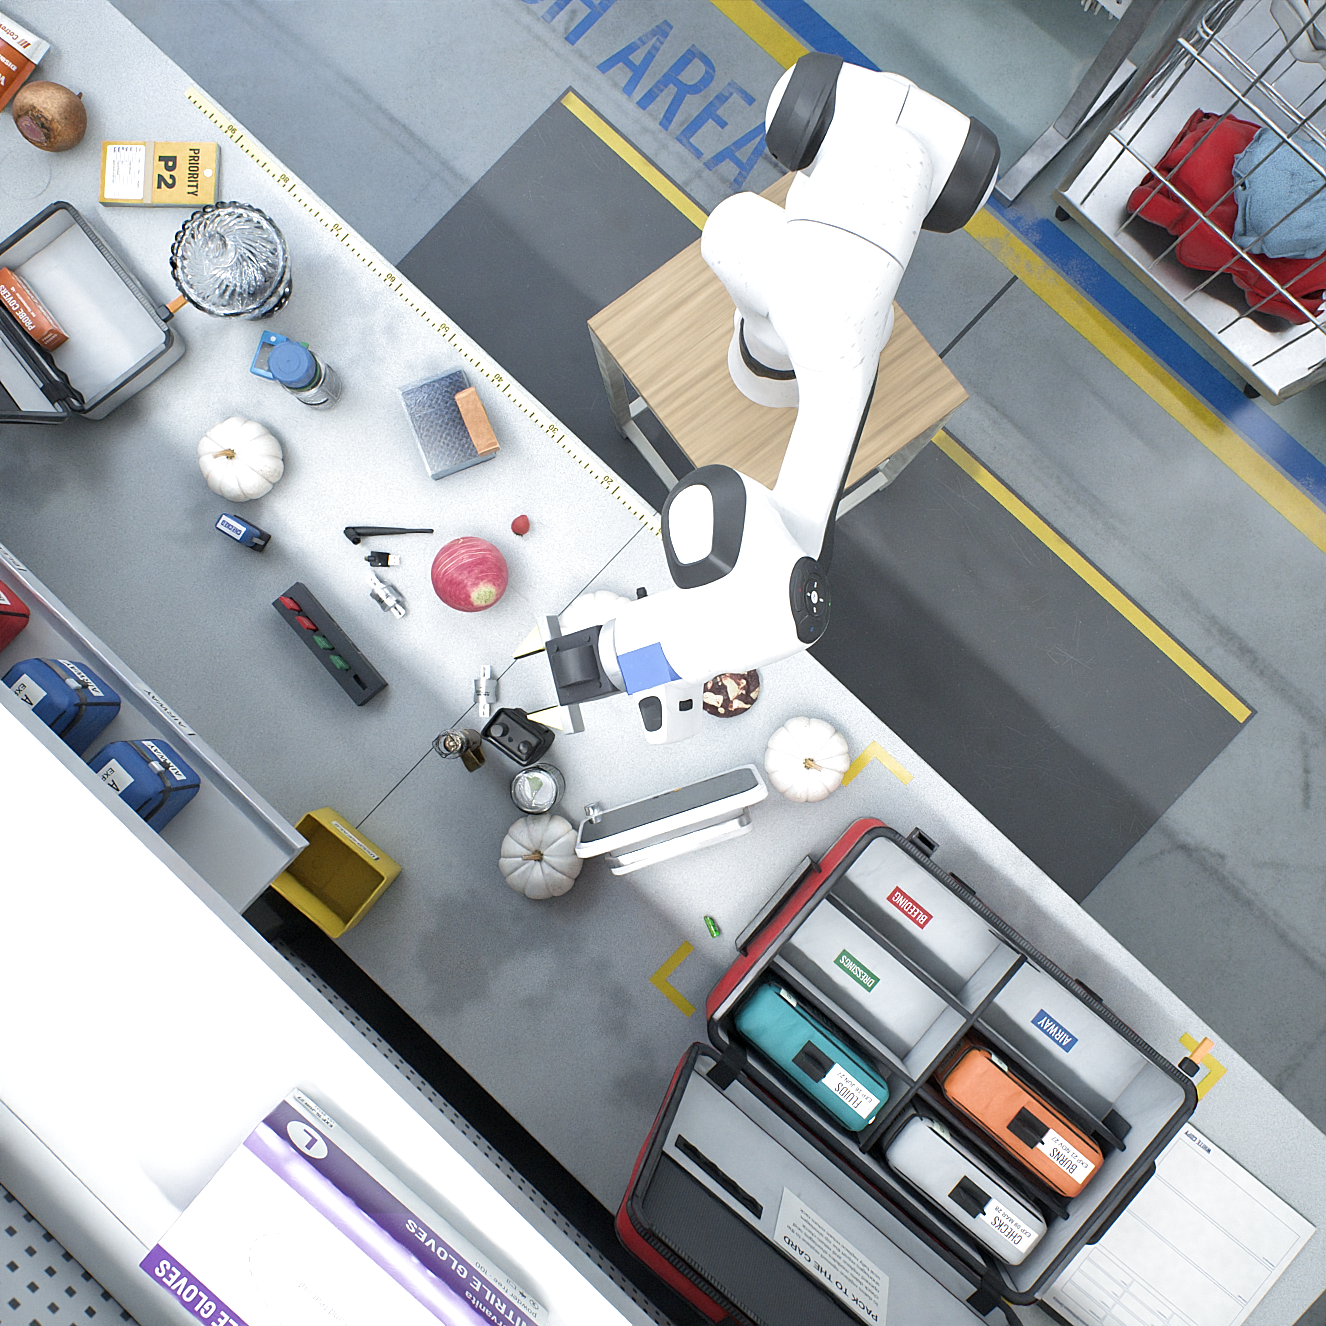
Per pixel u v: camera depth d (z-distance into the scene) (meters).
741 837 1.620
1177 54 2.124
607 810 1.618
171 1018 0.899
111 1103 0.896
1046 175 2.574
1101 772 2.498
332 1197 0.818
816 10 2.605
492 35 2.618
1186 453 2.535
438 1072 1.837
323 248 1.677
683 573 1.047
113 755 1.112
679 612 1.056
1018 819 2.497
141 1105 0.896
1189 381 2.542
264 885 1.222
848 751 1.623
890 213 1.031
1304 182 2.191
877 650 2.522
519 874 1.560
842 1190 1.439
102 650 1.242
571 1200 1.829
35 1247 0.872
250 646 1.649
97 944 0.903
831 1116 1.489
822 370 1.099
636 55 2.608
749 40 2.604
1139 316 2.552
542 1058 1.610
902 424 1.802
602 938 1.617
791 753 1.558
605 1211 1.894
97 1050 0.899
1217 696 2.501
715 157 2.591
